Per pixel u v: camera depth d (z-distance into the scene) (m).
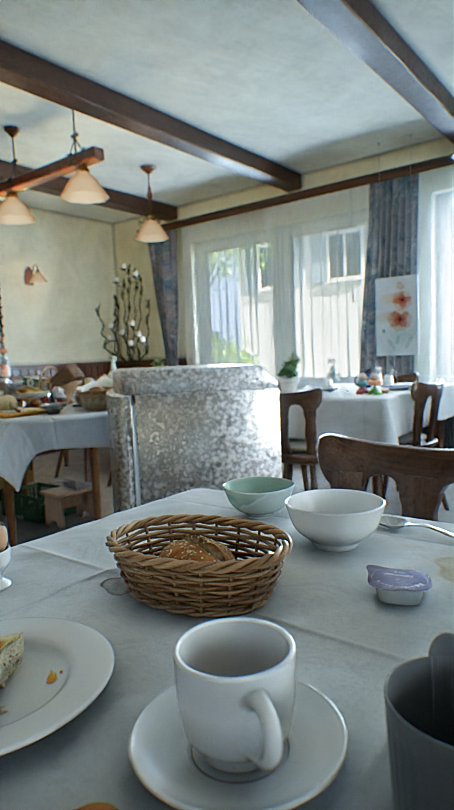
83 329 6.695
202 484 2.192
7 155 4.574
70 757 0.381
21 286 6.035
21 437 2.686
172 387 2.152
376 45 2.892
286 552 0.581
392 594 0.582
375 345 4.879
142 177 5.279
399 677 0.345
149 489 2.154
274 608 0.589
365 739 0.386
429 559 0.707
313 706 0.399
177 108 3.844
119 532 0.668
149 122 3.789
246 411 2.201
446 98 3.715
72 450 6.483
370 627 0.541
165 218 6.303
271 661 0.393
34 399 3.234
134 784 0.355
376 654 0.493
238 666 0.403
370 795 0.338
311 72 3.428
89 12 2.742
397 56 3.031
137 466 2.156
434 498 1.185
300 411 3.299
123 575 0.626
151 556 0.575
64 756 0.383
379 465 1.261
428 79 3.429
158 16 2.798
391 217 4.728
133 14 2.773
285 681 0.342
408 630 0.533
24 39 2.947
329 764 0.340
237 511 0.962
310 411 3.019
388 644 0.509
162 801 0.340
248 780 0.344
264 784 0.337
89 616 0.590
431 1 2.773
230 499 0.907
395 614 0.565
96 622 0.577
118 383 2.185
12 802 0.345
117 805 0.339
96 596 0.640
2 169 4.674
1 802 0.345
